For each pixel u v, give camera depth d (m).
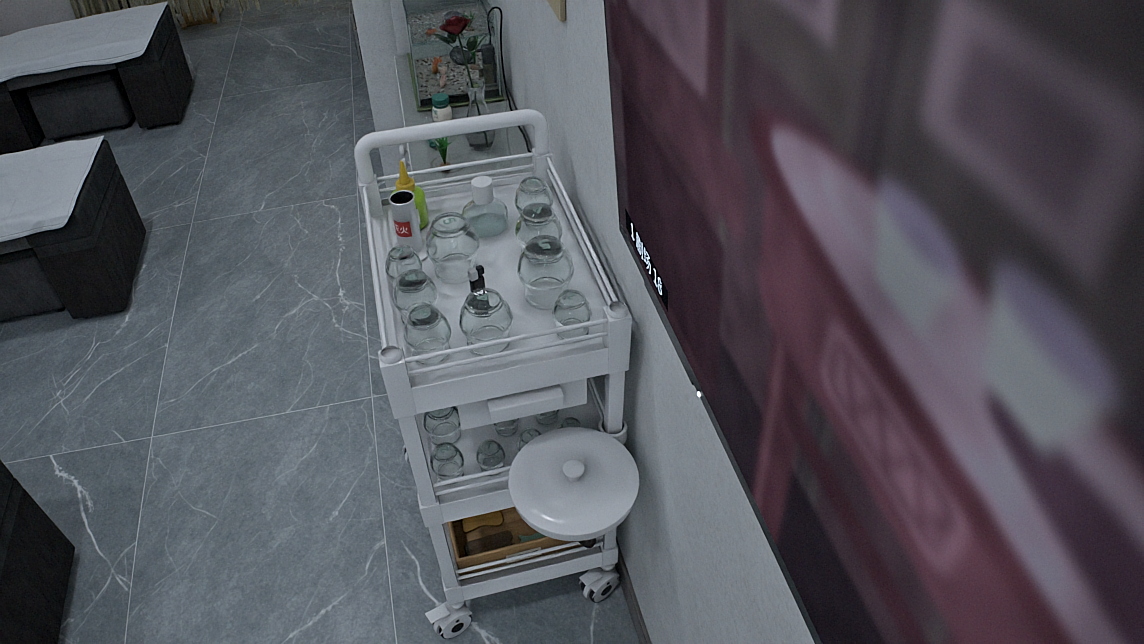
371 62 2.422
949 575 0.259
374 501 1.814
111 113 3.055
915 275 0.240
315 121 3.131
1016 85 0.173
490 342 1.057
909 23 0.209
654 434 1.176
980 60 0.184
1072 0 0.148
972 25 0.183
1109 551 0.175
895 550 0.298
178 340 2.203
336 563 1.693
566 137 1.429
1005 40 0.172
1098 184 0.156
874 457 0.300
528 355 1.128
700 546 1.033
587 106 1.222
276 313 2.286
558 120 1.474
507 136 1.868
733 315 0.436
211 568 1.673
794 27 0.278
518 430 1.396
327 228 2.591
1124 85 0.141
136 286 2.381
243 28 3.897
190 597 1.619
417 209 1.312
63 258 2.086
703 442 0.943
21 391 2.050
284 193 2.749
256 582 1.652
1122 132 0.145
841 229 0.283
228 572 1.667
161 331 2.230
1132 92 0.140
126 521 1.754
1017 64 0.171
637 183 0.587
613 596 1.642
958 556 0.250
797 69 0.285
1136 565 0.166
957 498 0.244
